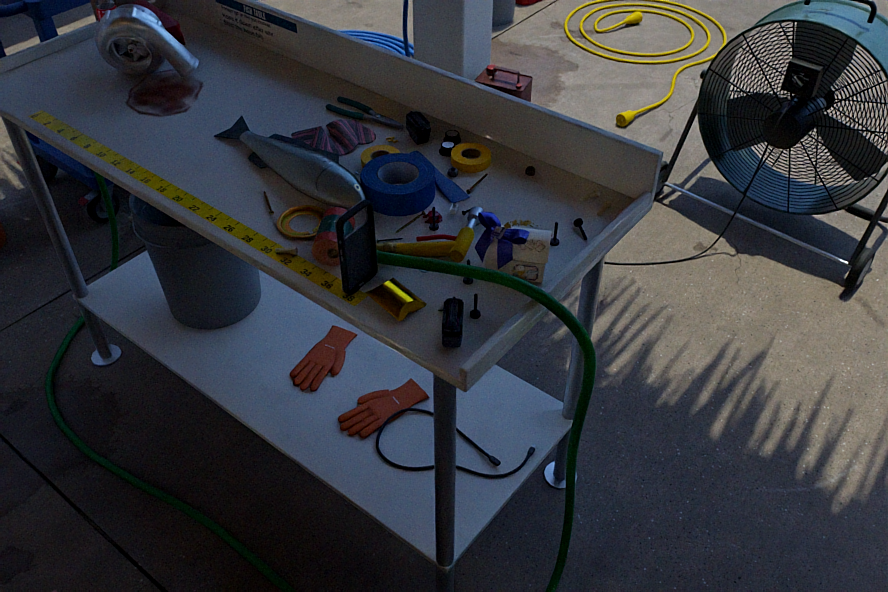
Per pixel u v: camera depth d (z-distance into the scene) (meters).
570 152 1.607
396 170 1.592
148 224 1.986
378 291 1.345
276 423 1.991
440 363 1.254
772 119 2.649
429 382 2.086
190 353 2.167
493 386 2.075
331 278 1.402
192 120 1.798
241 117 1.768
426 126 1.684
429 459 1.909
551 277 1.401
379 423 1.973
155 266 2.130
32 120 1.802
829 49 2.616
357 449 1.931
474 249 1.459
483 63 3.324
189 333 2.223
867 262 2.628
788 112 2.606
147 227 2.007
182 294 2.143
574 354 1.849
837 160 2.805
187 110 1.830
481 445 1.938
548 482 2.158
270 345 2.187
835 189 2.891
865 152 2.564
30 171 2.042
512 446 1.935
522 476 1.872
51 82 1.932
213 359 2.150
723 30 4.163
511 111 1.648
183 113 1.821
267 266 1.428
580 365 1.863
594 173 1.597
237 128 1.744
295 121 1.792
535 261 1.362
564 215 1.532
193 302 2.158
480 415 2.005
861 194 2.671
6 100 1.869
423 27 3.235
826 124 2.741
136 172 1.647
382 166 1.568
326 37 1.886
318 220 1.525
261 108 1.835
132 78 1.944
